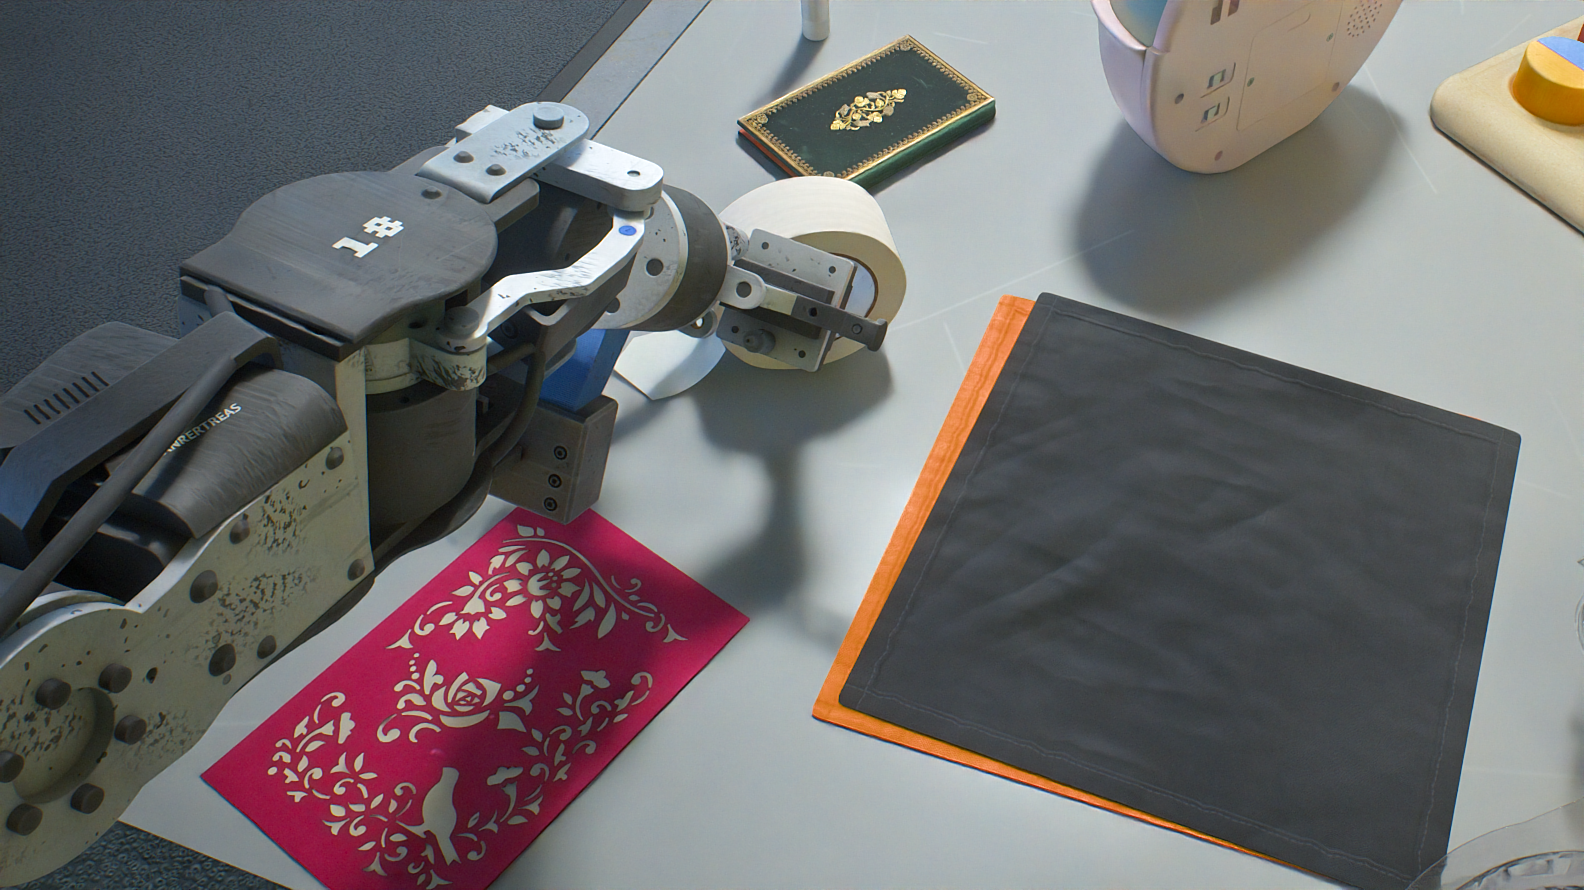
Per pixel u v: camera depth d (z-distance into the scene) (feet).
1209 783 2.021
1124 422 2.418
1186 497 2.329
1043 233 2.700
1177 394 2.464
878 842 1.946
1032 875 1.931
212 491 1.196
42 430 1.215
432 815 1.927
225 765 1.951
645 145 2.782
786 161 2.725
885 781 2.001
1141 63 2.498
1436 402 2.500
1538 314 2.649
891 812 1.973
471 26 7.069
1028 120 2.900
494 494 1.874
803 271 2.098
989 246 2.669
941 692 2.083
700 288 1.954
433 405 1.462
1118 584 2.217
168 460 1.209
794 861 1.922
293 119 6.571
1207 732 2.070
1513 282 2.698
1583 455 2.447
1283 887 1.942
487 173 1.547
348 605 1.353
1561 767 2.080
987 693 2.087
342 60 6.849
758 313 2.074
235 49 6.850
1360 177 2.856
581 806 1.951
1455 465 2.406
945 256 2.646
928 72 2.917
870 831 1.955
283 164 6.385
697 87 2.899
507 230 1.631
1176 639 2.163
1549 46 2.939
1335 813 2.005
